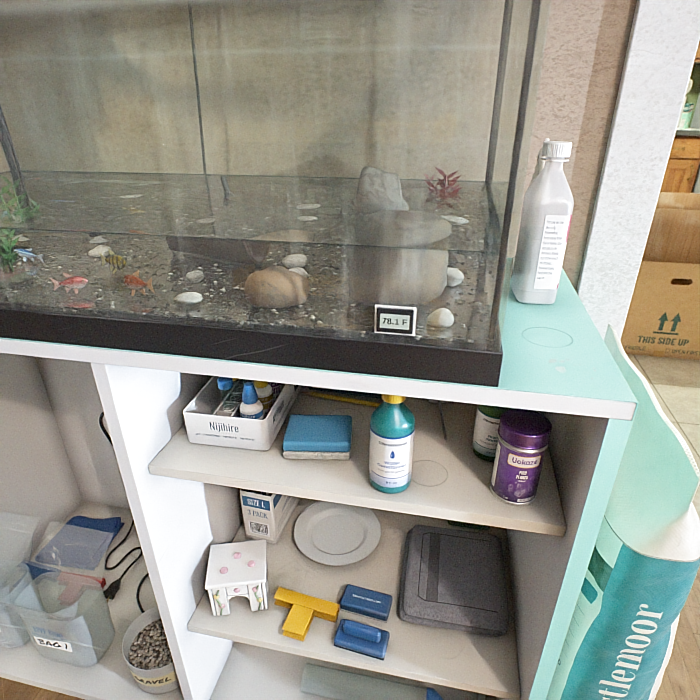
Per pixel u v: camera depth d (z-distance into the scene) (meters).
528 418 0.568
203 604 0.836
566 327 0.589
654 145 0.772
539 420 0.565
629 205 0.817
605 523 0.642
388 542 0.954
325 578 0.882
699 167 3.862
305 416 0.702
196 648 0.847
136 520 0.664
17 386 1.139
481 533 0.936
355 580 0.878
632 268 0.860
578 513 0.519
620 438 0.458
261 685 0.943
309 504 1.045
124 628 1.047
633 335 2.348
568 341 0.554
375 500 0.596
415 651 0.763
